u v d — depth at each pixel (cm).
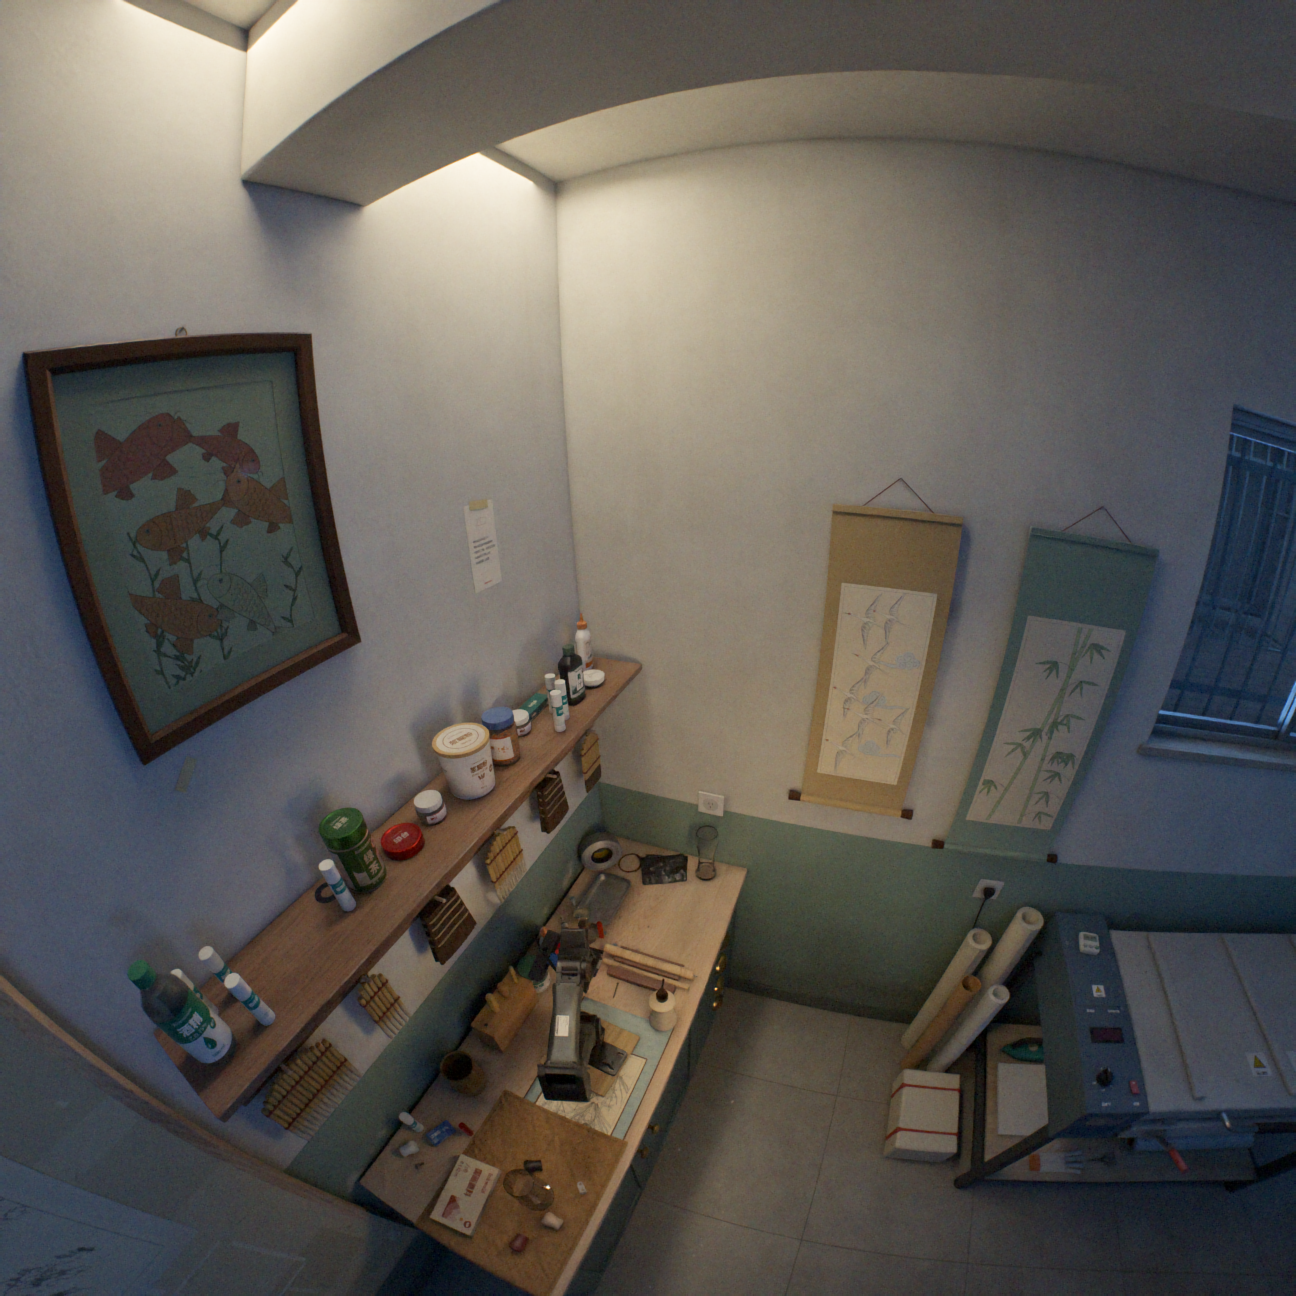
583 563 144.0
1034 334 80.3
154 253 33.3
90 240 25.9
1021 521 97.8
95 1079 28.8
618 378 118.5
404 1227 76.1
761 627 132.5
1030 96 45.5
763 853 164.0
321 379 62.8
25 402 26.1
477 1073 96.5
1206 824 100.2
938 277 83.2
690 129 76.8
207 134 31.4
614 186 96.4
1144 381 73.4
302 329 57.1
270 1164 53.0
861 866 151.8
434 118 39.3
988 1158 105.7
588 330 115.5
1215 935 100.4
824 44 28.8
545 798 130.6
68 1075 26.0
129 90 21.2
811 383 103.5
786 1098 154.9
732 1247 102.8
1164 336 67.0
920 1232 96.6
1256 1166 63.7
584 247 106.0
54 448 29.6
